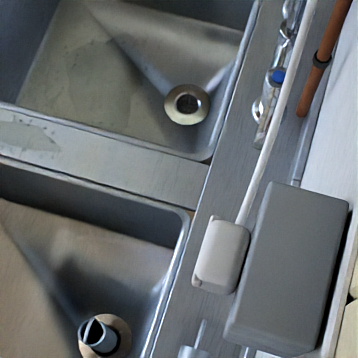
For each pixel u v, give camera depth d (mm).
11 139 901
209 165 882
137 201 869
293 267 326
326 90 795
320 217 335
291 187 341
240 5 1150
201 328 770
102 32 1235
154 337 808
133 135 1160
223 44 1220
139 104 1181
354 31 642
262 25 955
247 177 874
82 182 878
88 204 966
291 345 316
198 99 1180
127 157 888
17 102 1187
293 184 764
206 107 1174
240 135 896
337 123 548
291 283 324
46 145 896
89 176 880
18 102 1188
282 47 873
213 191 869
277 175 874
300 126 898
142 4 1243
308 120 793
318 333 316
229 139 894
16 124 908
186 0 1186
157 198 867
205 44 1221
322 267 326
